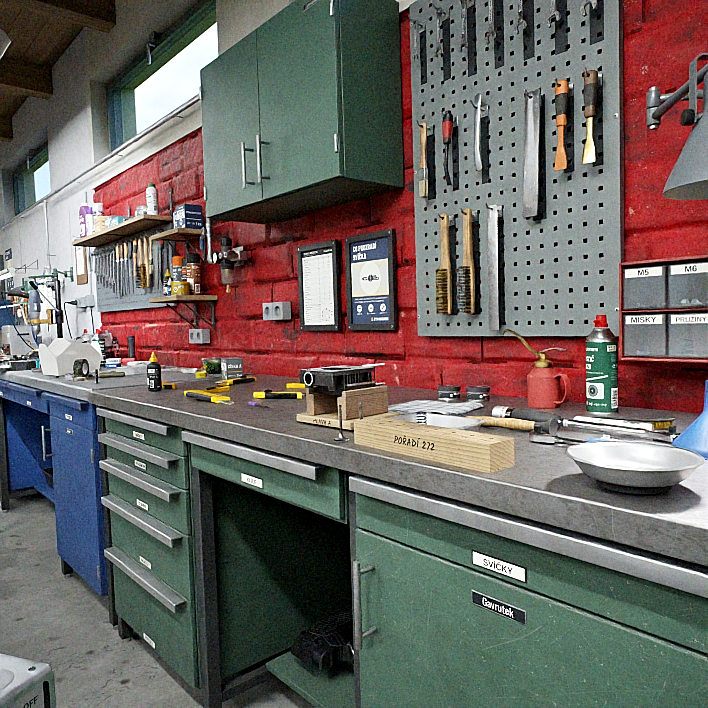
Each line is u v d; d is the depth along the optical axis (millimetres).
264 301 2477
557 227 1435
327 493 1107
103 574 2188
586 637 727
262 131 1941
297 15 1765
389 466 925
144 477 1746
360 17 1703
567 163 1437
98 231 3532
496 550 824
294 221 2296
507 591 812
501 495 770
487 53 1556
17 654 2039
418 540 936
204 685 1600
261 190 1966
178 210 2760
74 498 2372
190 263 2751
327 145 1696
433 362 1806
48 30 3937
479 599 847
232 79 2062
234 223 2626
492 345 1631
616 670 701
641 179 1307
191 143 2886
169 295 2734
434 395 1635
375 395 1213
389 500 931
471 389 1499
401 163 1825
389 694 1006
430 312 1757
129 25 3350
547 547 725
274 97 1879
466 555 865
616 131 1316
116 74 3830
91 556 2248
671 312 1259
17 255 5666
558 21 1402
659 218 1284
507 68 1513
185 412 1467
